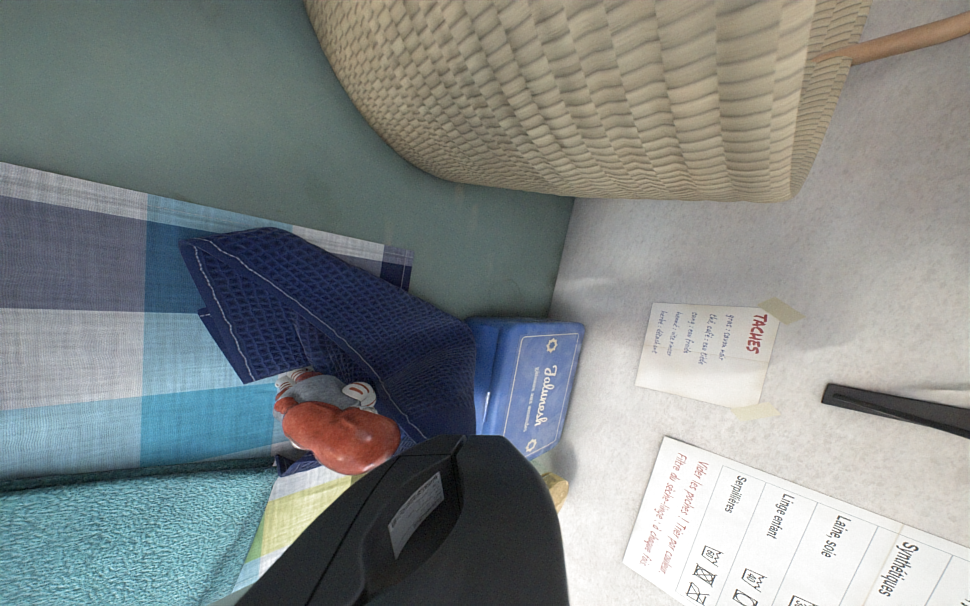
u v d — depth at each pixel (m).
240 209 0.171
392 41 0.119
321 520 0.076
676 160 0.099
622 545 0.338
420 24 0.102
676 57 0.068
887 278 0.215
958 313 0.194
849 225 0.228
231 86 0.157
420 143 0.175
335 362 0.212
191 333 0.169
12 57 0.116
